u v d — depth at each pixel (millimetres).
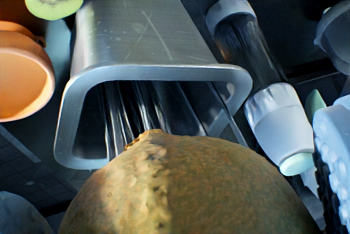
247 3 494
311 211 1009
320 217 1002
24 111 476
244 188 57
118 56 347
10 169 2430
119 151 340
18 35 403
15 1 406
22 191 2707
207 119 434
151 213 54
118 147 342
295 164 391
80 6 391
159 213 54
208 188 57
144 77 332
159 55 365
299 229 57
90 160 420
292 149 392
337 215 58
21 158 2364
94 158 421
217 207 54
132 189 58
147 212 54
